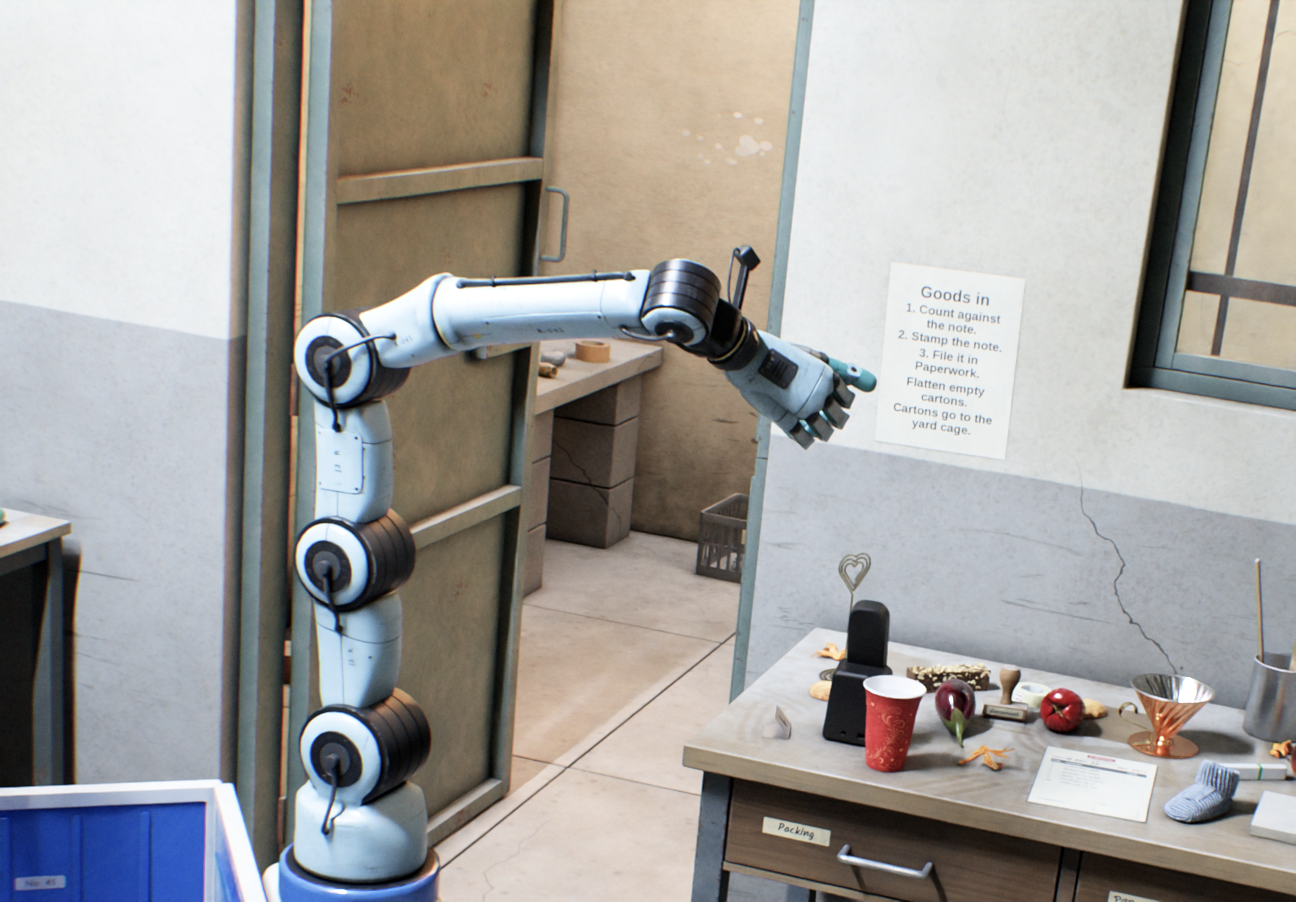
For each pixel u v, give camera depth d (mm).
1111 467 3057
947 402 3094
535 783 4710
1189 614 3087
